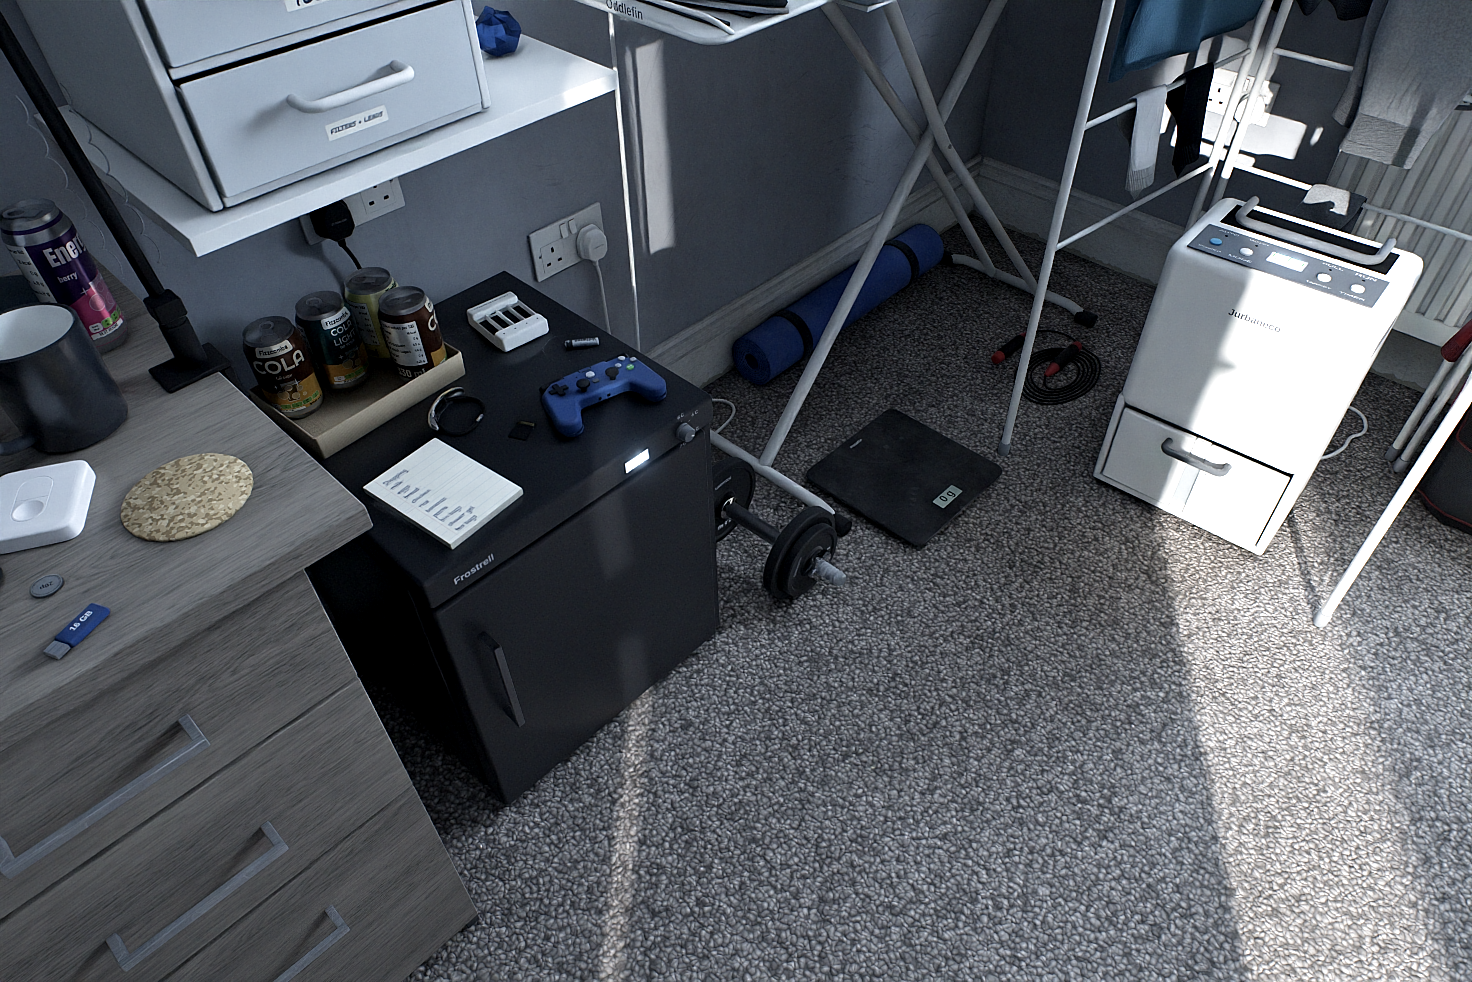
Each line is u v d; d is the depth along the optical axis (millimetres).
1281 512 1576
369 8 830
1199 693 1477
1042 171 2340
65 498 735
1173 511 1719
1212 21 1473
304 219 1239
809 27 1763
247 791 816
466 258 1460
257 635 744
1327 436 1506
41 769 664
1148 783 1373
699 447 1250
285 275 1265
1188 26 1407
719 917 1250
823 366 2073
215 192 816
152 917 806
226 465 776
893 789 1373
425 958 1162
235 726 772
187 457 784
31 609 679
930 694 1484
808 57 1800
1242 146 1992
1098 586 1629
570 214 1566
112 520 740
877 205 2214
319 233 1252
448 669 1125
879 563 1674
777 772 1395
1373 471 1815
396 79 842
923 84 1480
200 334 1221
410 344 1178
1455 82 1414
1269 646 1536
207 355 879
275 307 1277
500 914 1257
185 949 853
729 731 1444
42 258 817
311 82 824
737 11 1089
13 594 689
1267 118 1925
